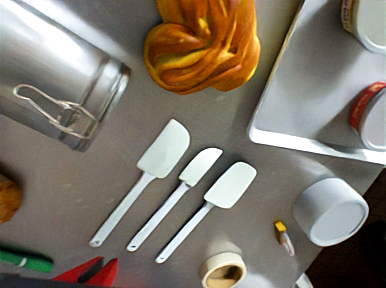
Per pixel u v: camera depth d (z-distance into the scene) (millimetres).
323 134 454
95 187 405
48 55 219
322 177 512
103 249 472
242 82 341
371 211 2181
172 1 274
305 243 609
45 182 381
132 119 364
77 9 288
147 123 372
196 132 398
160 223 473
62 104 219
